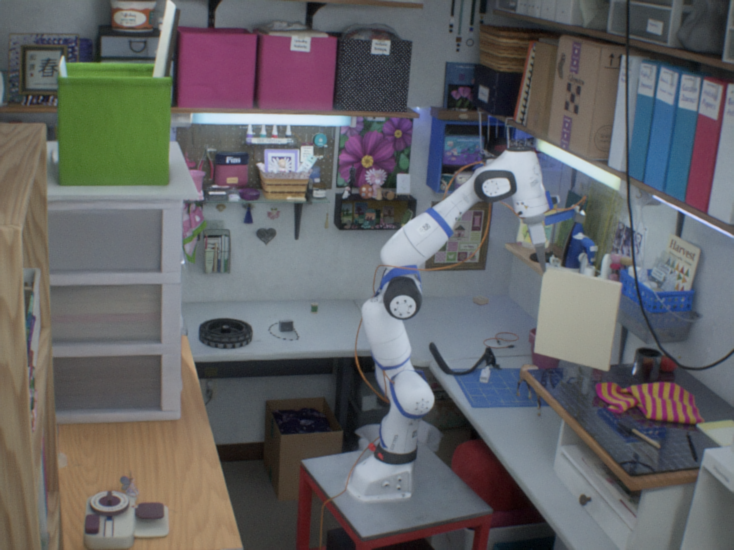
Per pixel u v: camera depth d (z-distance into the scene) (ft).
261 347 11.392
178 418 8.263
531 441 9.633
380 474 9.443
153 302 8.001
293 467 12.542
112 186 7.555
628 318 9.666
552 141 10.128
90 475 7.287
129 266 7.882
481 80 11.866
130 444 7.801
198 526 6.777
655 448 7.885
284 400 13.317
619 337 10.869
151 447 7.787
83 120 7.330
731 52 7.295
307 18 11.766
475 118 12.451
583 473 8.533
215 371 12.781
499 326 12.592
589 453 8.861
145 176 7.610
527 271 13.205
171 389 8.155
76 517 6.727
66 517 6.713
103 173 7.513
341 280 13.088
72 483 7.151
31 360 4.530
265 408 13.280
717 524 7.510
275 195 11.878
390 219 12.927
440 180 12.567
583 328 8.547
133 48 10.881
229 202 11.653
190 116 10.959
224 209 12.344
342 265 13.020
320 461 10.109
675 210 9.728
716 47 7.745
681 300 9.427
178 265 7.814
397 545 10.076
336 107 11.363
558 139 9.952
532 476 8.967
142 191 7.467
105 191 7.397
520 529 10.721
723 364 8.971
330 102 11.280
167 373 8.098
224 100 10.952
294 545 11.723
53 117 11.397
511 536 10.726
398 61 11.325
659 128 8.324
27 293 4.443
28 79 10.358
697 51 7.823
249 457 13.577
